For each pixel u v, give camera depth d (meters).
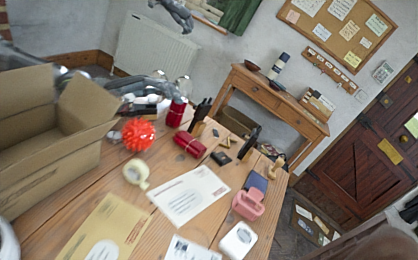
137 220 0.420
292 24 1.325
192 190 0.542
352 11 1.122
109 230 0.377
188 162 0.597
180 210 0.489
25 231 0.291
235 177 0.665
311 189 2.335
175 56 1.673
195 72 1.835
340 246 0.768
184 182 0.544
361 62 1.345
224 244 0.480
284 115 1.561
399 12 1.004
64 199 0.359
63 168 0.338
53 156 0.280
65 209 0.351
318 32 1.308
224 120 1.776
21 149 0.349
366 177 1.996
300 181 2.295
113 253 0.359
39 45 1.240
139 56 1.743
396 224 2.153
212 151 0.692
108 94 0.371
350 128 1.762
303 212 2.212
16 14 0.893
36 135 0.385
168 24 1.570
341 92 1.567
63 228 0.332
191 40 1.590
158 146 0.574
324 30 1.284
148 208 0.451
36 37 1.164
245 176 0.695
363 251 0.528
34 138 0.379
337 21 1.208
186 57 1.658
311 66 1.514
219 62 1.715
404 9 0.976
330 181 2.171
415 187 1.825
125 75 2.006
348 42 1.284
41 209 0.325
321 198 2.362
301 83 1.635
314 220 2.242
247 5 1.268
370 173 1.973
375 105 1.547
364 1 1.043
